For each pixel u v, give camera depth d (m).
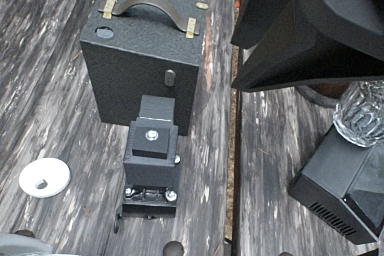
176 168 0.292
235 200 0.350
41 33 0.804
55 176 0.296
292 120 0.403
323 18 0.059
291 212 0.333
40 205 0.286
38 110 0.337
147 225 0.296
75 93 0.357
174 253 0.284
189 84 0.280
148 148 0.216
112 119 0.337
